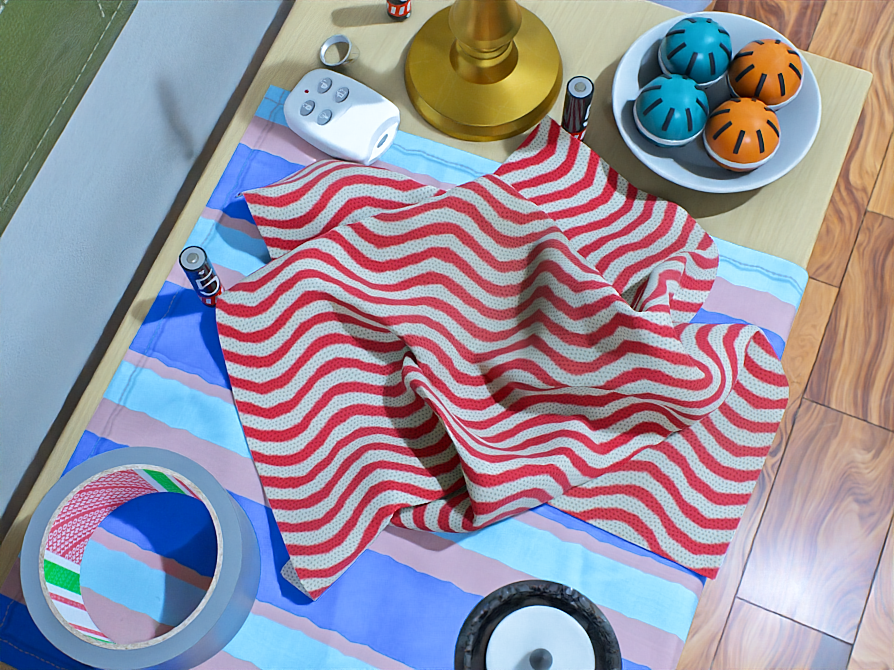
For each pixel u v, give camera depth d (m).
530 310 0.573
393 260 0.580
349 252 0.582
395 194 0.589
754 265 0.587
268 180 0.619
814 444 1.469
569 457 0.534
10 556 0.559
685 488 0.549
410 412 0.564
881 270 1.543
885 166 1.593
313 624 0.540
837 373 1.499
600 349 0.533
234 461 0.568
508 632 0.390
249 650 0.538
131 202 0.626
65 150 0.540
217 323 0.577
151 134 0.618
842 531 1.431
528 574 0.543
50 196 0.543
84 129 0.549
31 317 0.569
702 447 0.555
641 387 0.523
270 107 0.634
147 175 0.632
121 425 0.577
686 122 0.573
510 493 0.522
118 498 0.554
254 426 0.572
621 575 0.540
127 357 0.589
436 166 0.617
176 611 0.545
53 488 0.517
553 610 0.392
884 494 1.444
